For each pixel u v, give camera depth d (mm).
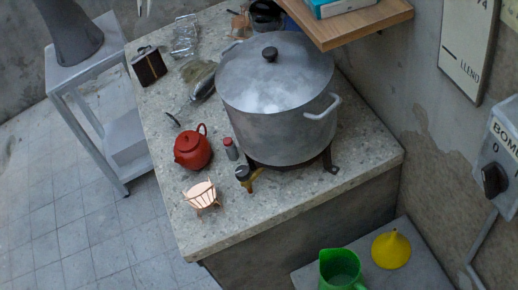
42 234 2073
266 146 855
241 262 1064
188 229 959
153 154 1121
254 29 1042
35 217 2156
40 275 1907
